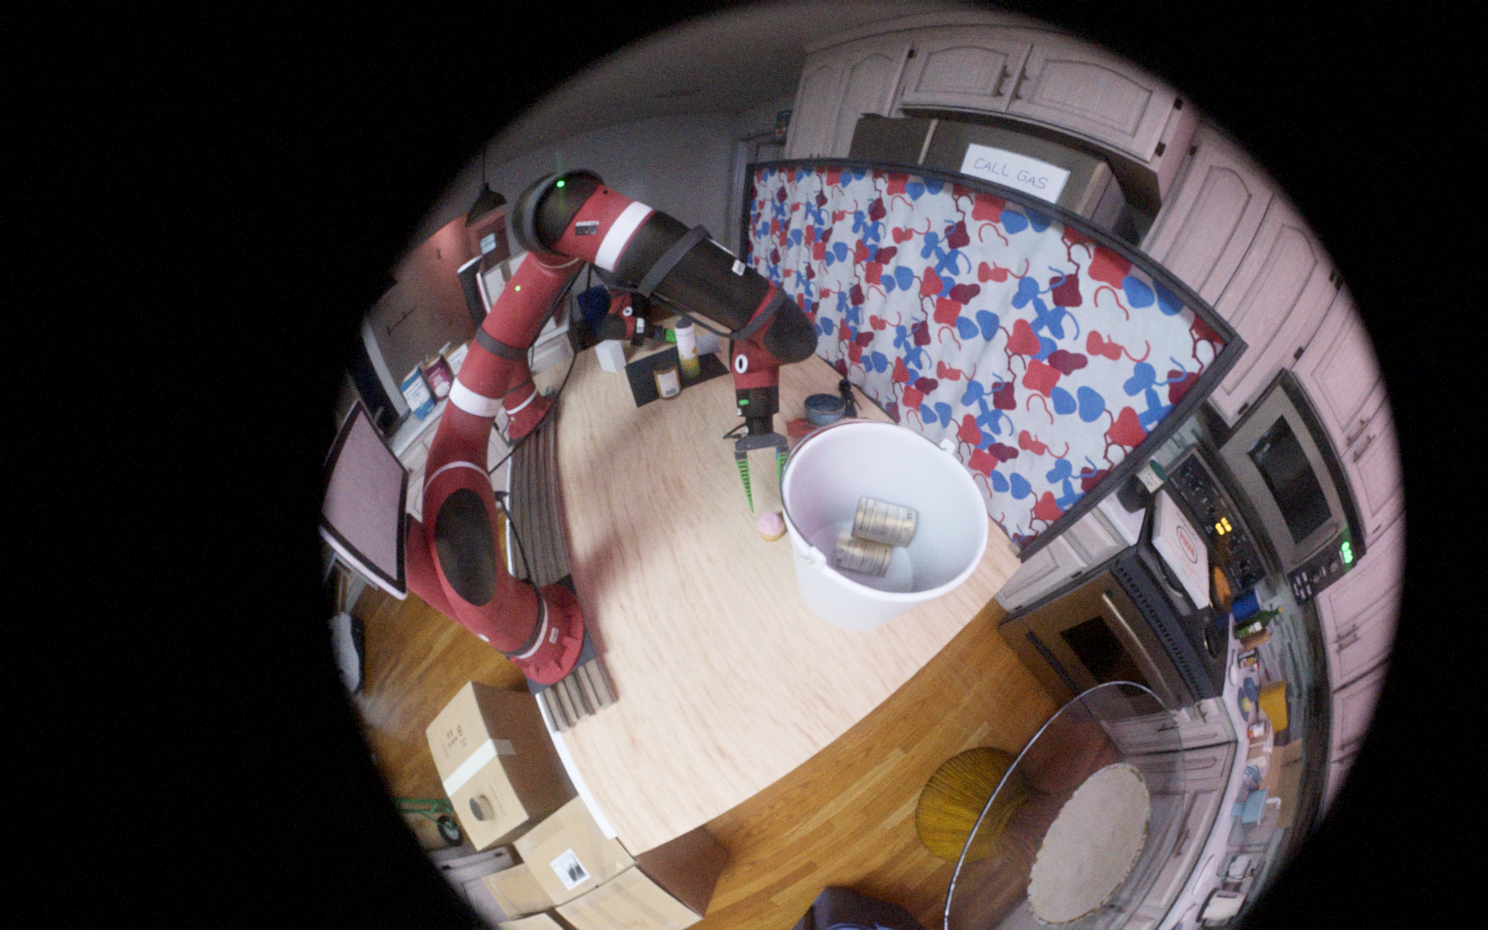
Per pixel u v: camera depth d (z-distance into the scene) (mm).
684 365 864
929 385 809
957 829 845
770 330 351
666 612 551
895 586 683
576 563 540
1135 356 376
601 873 300
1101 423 501
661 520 645
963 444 817
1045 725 602
